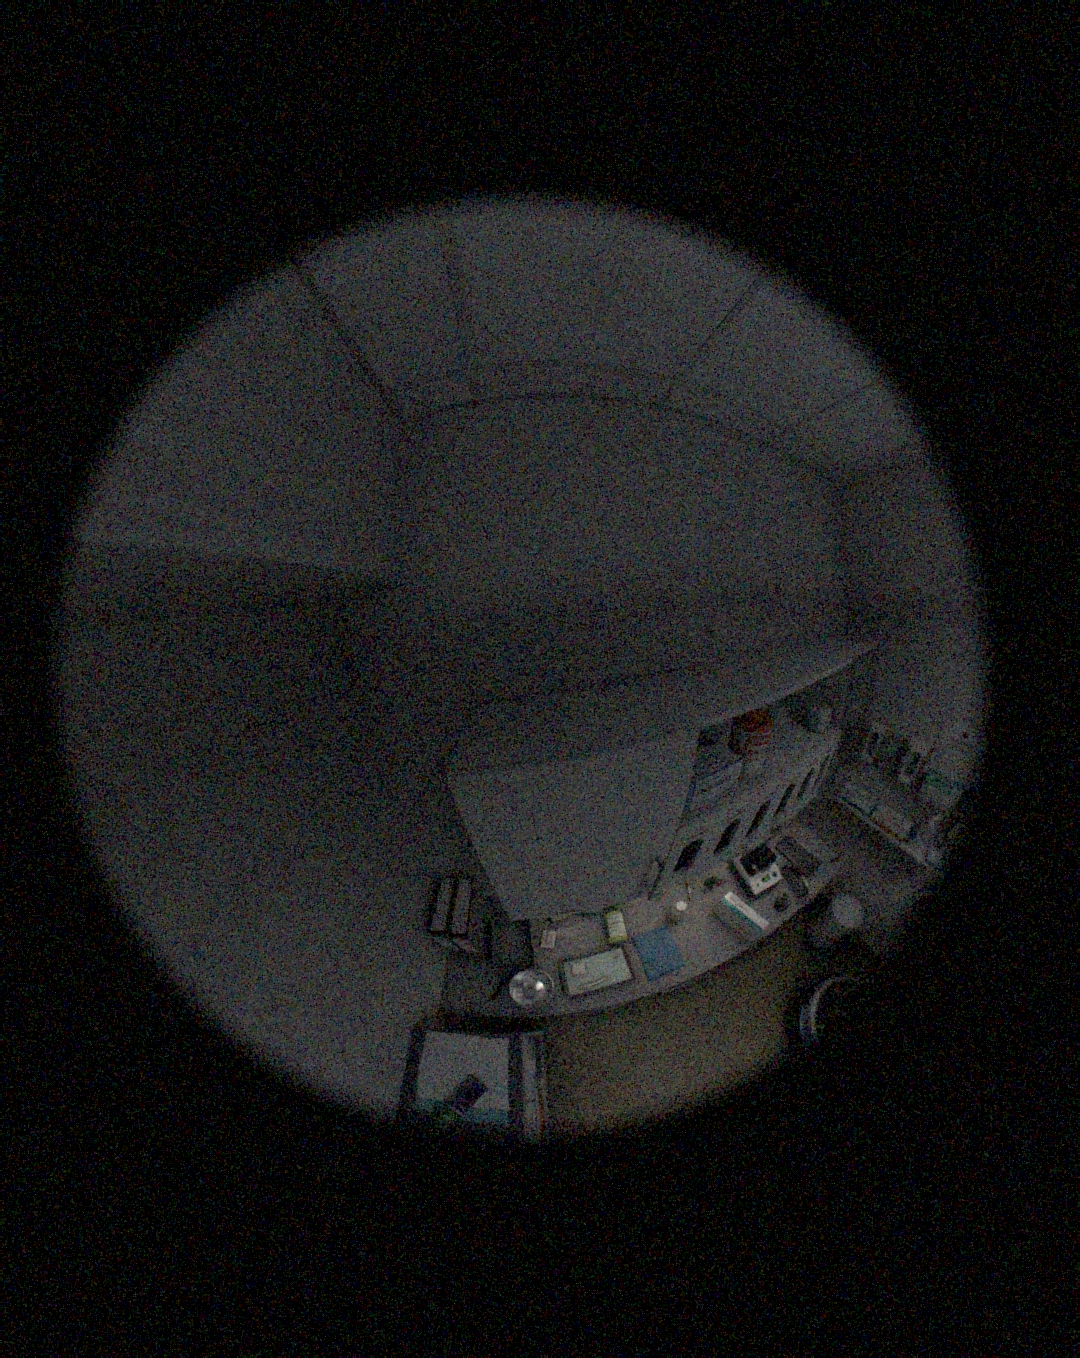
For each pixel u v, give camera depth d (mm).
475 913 678
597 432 501
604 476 538
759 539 563
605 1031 387
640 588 610
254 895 153
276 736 342
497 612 620
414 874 684
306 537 227
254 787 254
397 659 640
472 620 623
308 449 188
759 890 491
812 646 549
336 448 248
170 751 113
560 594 612
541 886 427
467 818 370
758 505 531
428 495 543
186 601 127
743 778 450
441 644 634
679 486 536
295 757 381
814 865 427
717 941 413
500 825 374
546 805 365
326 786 452
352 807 521
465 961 576
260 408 86
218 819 159
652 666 659
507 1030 465
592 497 554
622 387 401
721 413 395
